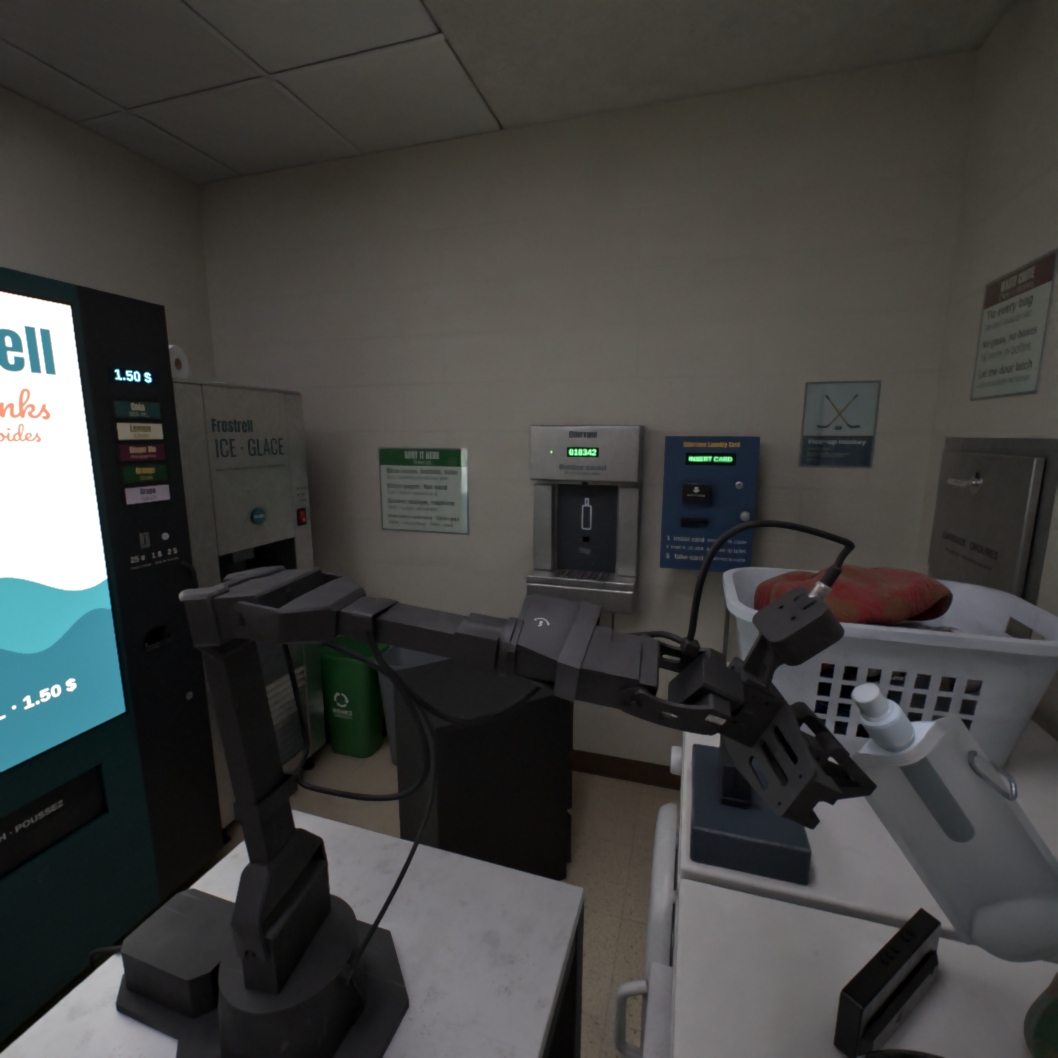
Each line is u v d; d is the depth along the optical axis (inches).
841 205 68.02
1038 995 20.44
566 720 65.79
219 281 97.82
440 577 94.22
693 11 56.38
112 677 55.95
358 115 75.13
